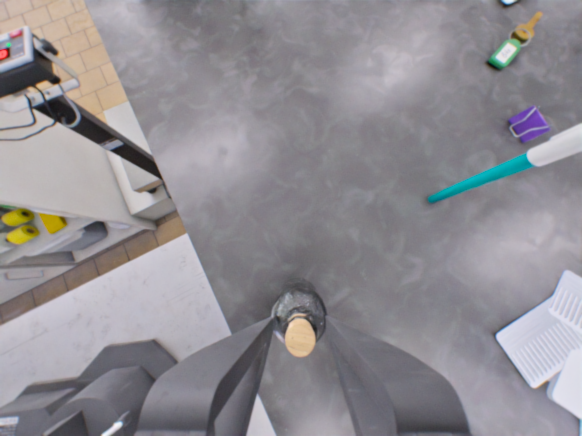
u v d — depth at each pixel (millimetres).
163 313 373
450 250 204
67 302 378
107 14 265
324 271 201
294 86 242
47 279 1139
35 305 1213
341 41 254
